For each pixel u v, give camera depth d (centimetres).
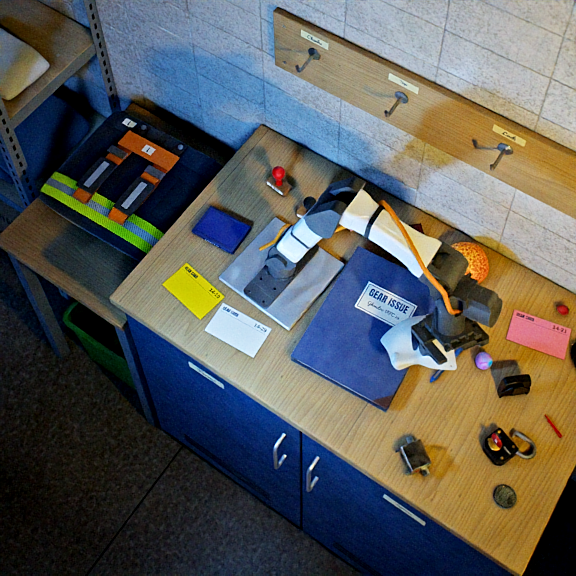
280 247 201.3
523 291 213.9
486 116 187.8
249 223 226.0
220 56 235.8
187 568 264.7
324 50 204.9
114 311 235.4
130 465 282.7
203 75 247.2
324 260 218.3
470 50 180.8
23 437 288.4
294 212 227.8
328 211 175.8
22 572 264.5
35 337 308.9
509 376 194.4
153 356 232.7
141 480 279.9
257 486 258.4
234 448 246.0
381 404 195.5
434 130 200.9
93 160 252.7
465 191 212.8
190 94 258.4
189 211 228.3
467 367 202.8
